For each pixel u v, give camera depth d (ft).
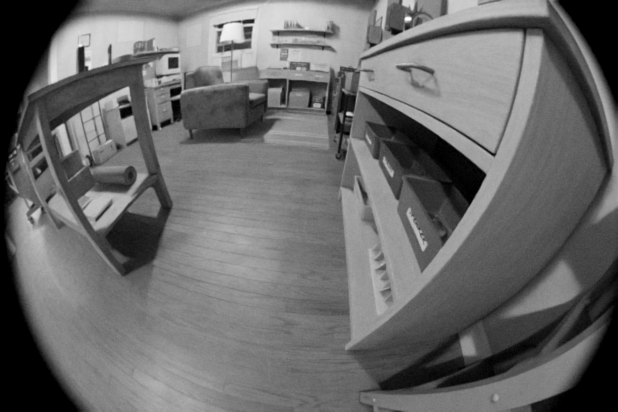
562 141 0.226
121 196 2.000
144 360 1.032
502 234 0.496
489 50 0.288
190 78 4.698
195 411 0.826
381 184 1.870
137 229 2.488
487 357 1.020
